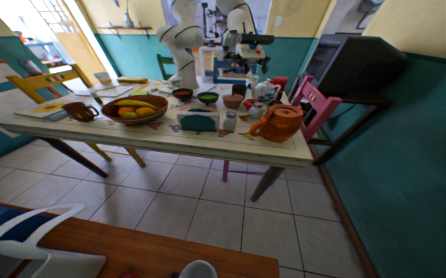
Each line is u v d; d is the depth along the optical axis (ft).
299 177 3.943
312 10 5.738
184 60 2.634
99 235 1.711
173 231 2.870
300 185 3.741
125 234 1.721
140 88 3.243
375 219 2.425
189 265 1.205
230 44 1.945
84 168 4.121
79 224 1.804
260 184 2.595
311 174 4.028
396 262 2.038
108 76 3.306
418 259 1.824
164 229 2.896
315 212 3.194
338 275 2.379
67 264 1.117
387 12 2.935
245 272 1.464
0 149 4.301
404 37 2.506
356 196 2.860
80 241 1.661
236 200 3.399
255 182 3.801
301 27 6.196
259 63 1.910
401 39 2.551
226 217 3.091
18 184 3.685
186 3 2.199
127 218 3.056
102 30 7.598
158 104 2.347
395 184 2.229
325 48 2.550
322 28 5.762
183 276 1.195
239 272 1.463
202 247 1.627
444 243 1.638
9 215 1.438
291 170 4.135
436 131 1.878
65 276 1.108
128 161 4.352
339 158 3.512
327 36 2.580
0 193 3.483
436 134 1.872
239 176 3.950
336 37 2.284
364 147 2.885
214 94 2.633
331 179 3.654
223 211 3.192
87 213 3.130
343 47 2.085
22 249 1.090
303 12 5.825
